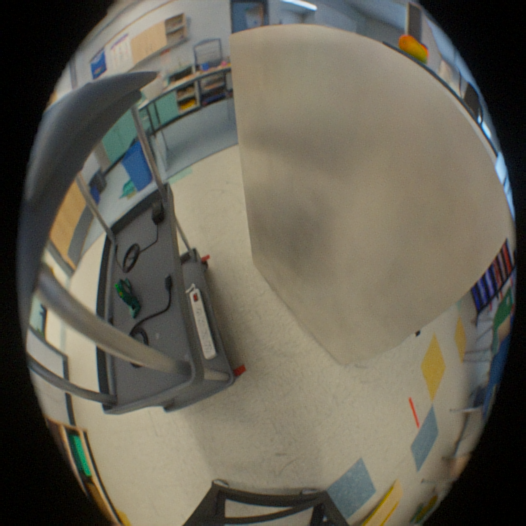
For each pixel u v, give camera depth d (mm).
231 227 1070
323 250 372
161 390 273
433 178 109
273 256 602
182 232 675
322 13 1774
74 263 921
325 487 418
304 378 682
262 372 701
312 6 2351
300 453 524
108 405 208
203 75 999
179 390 247
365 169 196
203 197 1220
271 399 646
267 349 748
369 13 1232
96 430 363
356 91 139
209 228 1074
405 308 236
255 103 280
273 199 424
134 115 275
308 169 285
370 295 310
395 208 183
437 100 53
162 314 353
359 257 291
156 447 480
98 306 314
